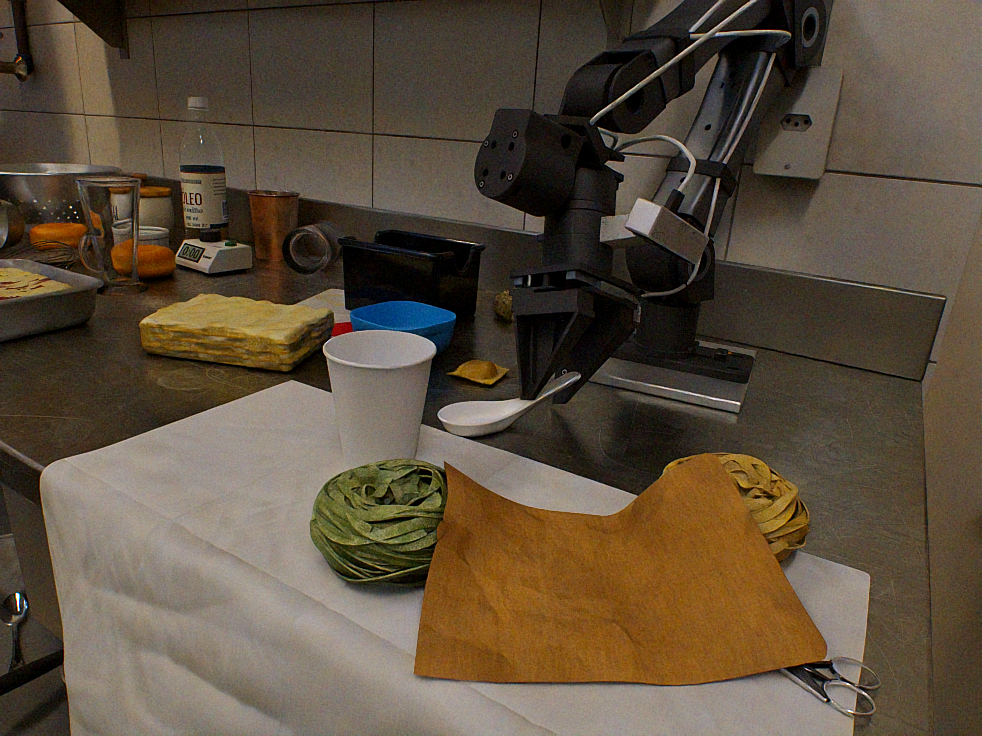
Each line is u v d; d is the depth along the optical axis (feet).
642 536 1.298
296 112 3.829
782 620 1.047
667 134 2.768
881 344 2.482
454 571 1.112
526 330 1.860
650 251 2.179
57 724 3.183
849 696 0.990
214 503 1.380
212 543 1.248
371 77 3.487
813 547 1.372
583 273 1.735
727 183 2.157
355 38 3.475
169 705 1.211
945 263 2.365
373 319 2.419
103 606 1.328
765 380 2.347
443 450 1.679
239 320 2.232
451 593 1.079
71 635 1.380
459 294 2.755
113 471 1.471
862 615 1.171
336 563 1.134
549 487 1.538
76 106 5.011
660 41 1.822
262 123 3.997
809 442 1.870
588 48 2.847
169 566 1.222
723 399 2.046
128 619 1.283
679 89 1.893
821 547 1.374
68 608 1.408
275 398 1.919
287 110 3.862
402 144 3.493
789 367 2.506
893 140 2.352
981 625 2.630
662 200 2.211
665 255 2.133
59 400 1.814
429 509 1.161
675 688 0.988
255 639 1.103
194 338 2.141
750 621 1.048
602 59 1.907
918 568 1.321
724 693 0.986
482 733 0.898
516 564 1.201
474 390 2.084
